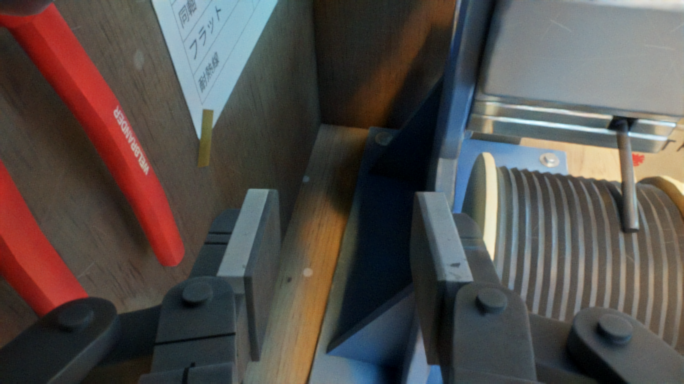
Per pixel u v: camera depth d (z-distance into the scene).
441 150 0.299
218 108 0.300
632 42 0.208
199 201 0.295
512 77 0.232
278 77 0.414
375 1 0.474
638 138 0.263
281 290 0.474
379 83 0.547
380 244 0.489
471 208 0.290
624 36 0.207
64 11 0.167
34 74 0.159
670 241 0.229
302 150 0.535
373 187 0.534
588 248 0.229
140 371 0.084
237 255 0.101
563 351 0.085
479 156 0.288
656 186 0.270
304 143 0.540
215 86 0.291
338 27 0.504
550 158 0.545
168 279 0.270
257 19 0.343
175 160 0.259
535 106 0.262
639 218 0.237
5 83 0.148
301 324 0.453
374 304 0.450
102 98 0.160
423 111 0.463
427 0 0.463
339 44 0.519
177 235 0.226
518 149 0.564
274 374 0.425
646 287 0.221
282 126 0.446
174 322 0.083
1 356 0.076
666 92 0.222
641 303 0.221
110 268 0.215
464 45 0.242
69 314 0.082
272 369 0.428
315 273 0.485
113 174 0.186
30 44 0.134
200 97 0.274
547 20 0.208
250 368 0.429
